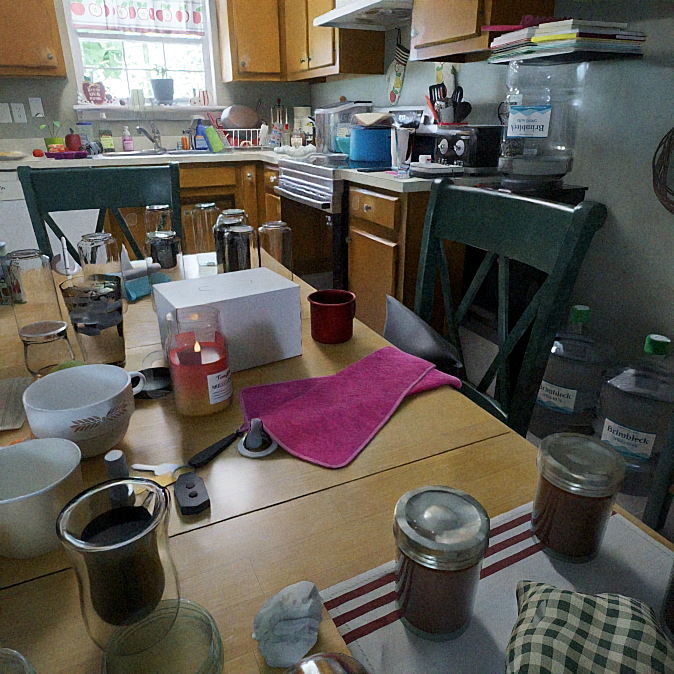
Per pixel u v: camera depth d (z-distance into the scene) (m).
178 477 0.582
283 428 0.666
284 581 0.464
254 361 0.852
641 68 1.722
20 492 0.546
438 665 0.392
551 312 1.002
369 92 3.305
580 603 0.318
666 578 0.465
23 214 3.027
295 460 0.628
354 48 2.987
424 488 0.425
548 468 0.460
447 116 2.403
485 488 0.579
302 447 0.647
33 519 0.474
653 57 1.681
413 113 2.769
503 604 0.440
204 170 3.372
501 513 0.543
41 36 3.025
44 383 0.651
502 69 2.269
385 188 2.074
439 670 0.389
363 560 0.486
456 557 0.367
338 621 0.426
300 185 2.790
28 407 0.586
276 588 0.458
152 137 3.725
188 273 1.378
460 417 0.716
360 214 2.340
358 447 0.647
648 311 1.842
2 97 3.304
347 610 0.435
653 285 1.810
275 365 0.867
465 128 2.099
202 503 0.544
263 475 0.602
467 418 0.714
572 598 0.321
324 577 0.468
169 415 0.723
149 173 1.760
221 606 0.441
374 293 2.345
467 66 2.463
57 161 2.998
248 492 0.575
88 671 0.390
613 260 1.934
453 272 2.235
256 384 0.806
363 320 2.493
